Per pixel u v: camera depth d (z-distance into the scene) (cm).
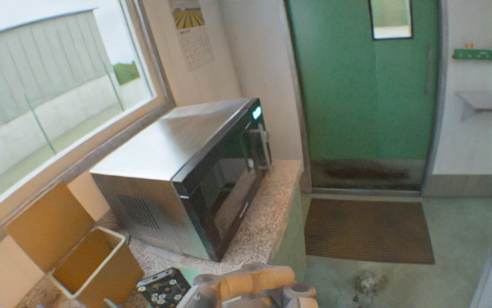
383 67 131.5
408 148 150.7
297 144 184.3
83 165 70.9
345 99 154.8
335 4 123.7
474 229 114.4
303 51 149.4
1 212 47.4
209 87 140.2
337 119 165.3
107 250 63.7
